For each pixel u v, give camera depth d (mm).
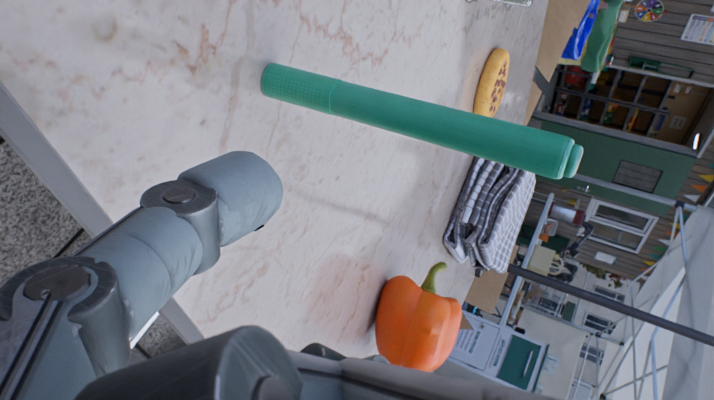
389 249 459
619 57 5744
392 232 451
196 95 184
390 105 192
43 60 131
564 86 9451
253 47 203
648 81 8838
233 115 206
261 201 129
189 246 108
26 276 88
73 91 141
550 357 3751
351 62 281
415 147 432
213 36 182
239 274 248
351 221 356
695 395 3792
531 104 1421
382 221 417
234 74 198
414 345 449
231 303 250
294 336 331
